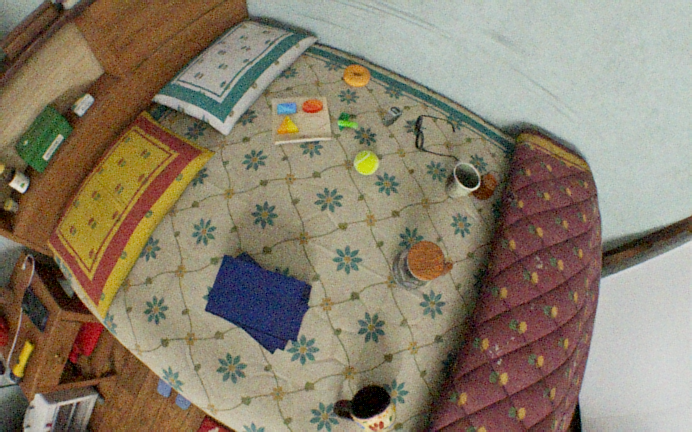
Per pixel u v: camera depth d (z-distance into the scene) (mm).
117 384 829
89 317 624
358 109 835
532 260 573
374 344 598
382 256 675
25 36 250
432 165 790
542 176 678
